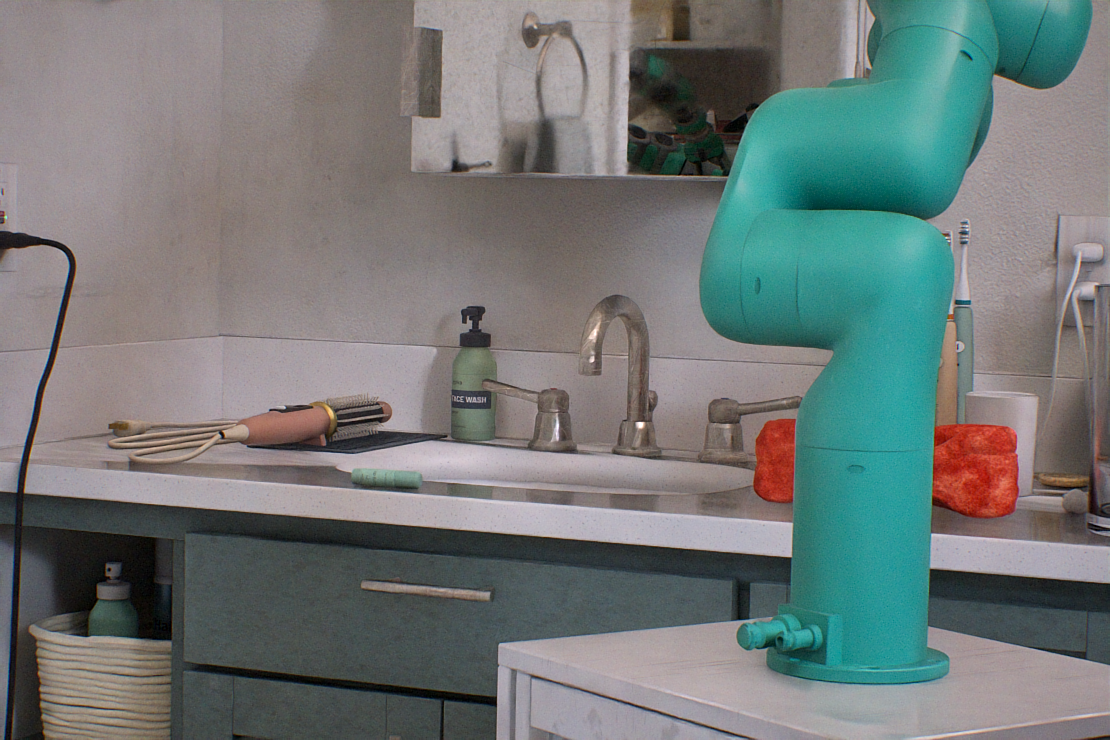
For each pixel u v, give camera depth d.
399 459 2.741
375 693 2.430
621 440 2.780
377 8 2.994
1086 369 2.569
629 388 2.782
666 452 2.817
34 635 2.667
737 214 1.788
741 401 2.810
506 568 2.364
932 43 1.819
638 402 2.777
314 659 2.456
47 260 2.791
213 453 2.698
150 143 2.958
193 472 2.513
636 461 2.721
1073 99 2.660
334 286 3.039
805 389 2.778
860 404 1.731
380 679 2.427
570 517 2.309
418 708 2.411
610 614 2.323
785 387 2.788
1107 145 2.648
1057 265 2.672
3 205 2.706
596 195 2.891
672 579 2.296
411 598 2.408
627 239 2.879
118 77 2.894
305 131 3.044
